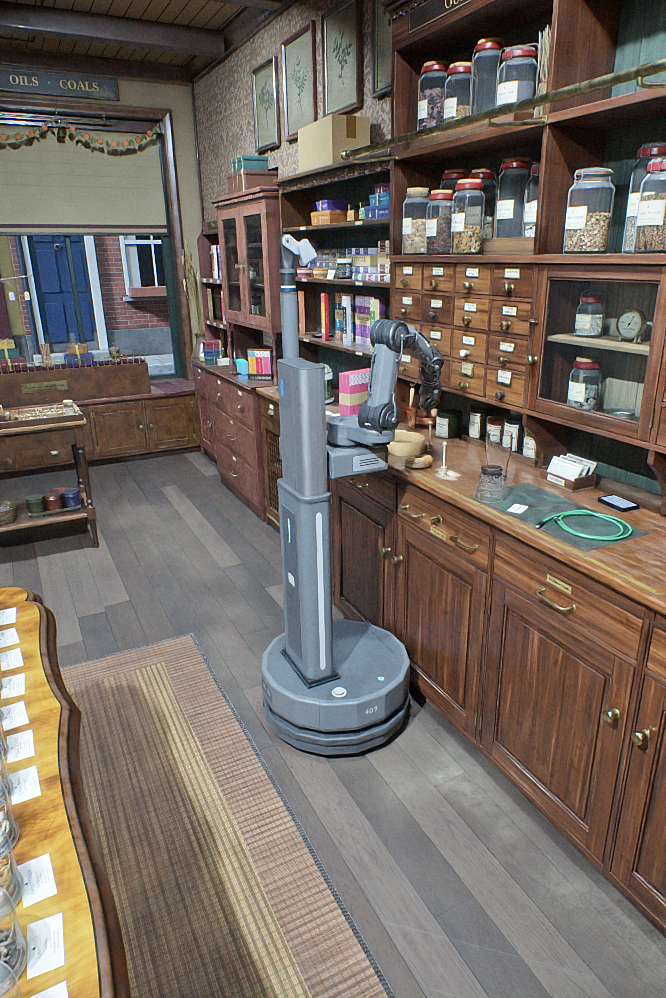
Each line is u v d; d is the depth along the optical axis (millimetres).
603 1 1767
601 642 1567
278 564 3597
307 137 3150
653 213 1592
